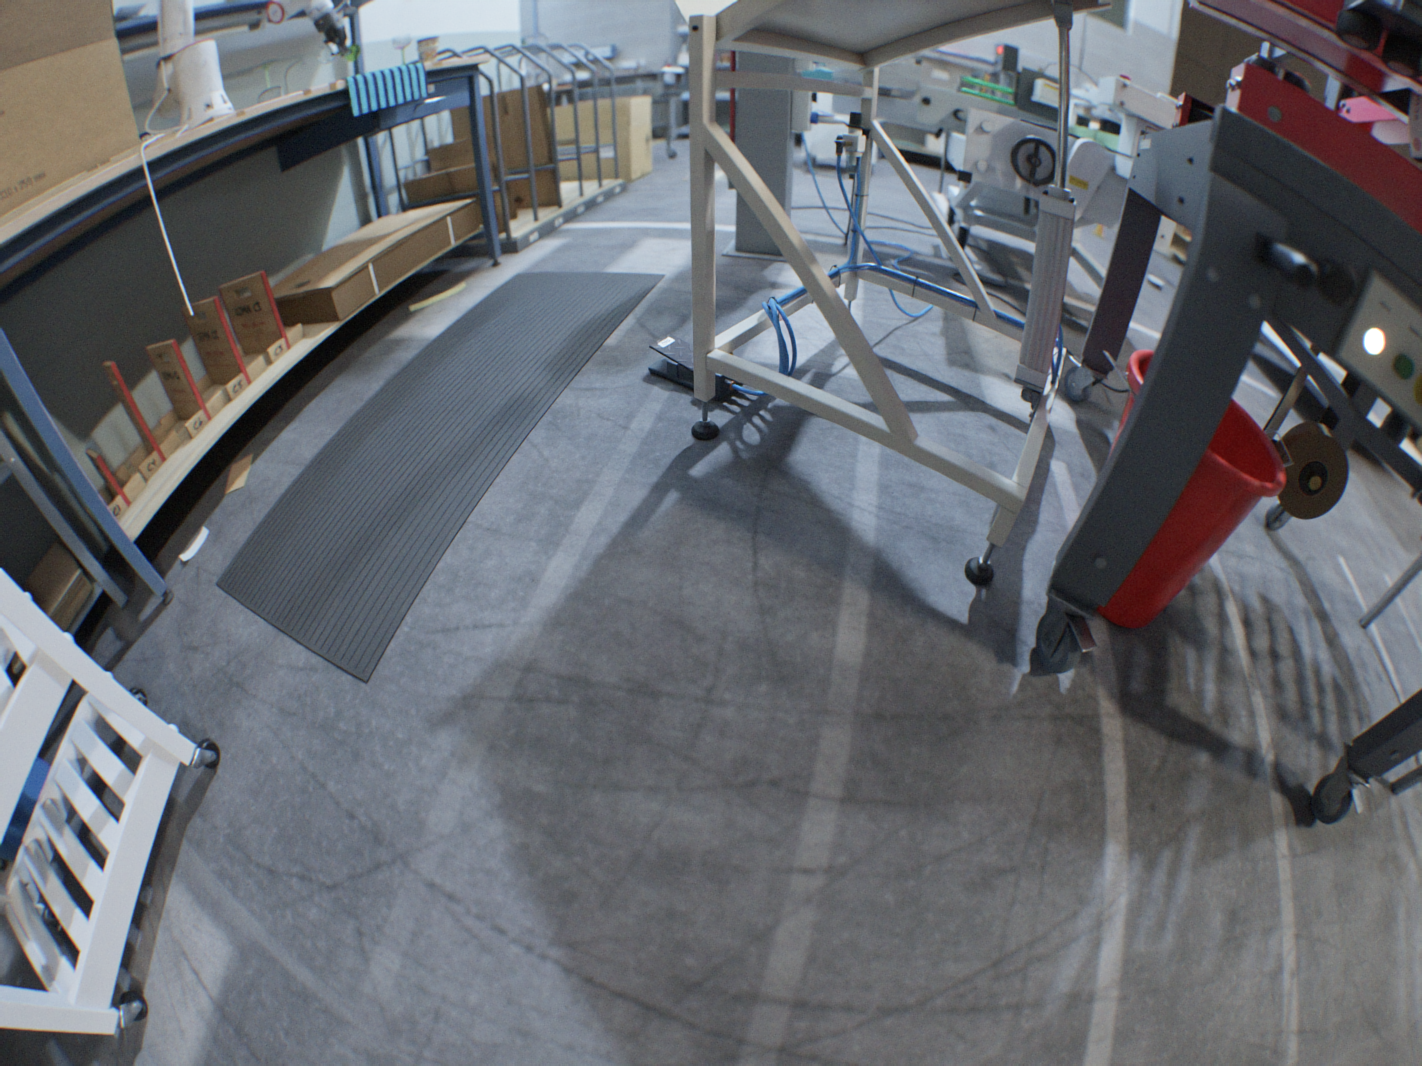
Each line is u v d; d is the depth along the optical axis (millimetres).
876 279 1273
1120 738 607
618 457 1031
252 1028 254
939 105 1527
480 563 850
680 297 1548
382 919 439
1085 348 1102
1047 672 702
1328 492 498
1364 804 348
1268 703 579
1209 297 315
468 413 1142
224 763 530
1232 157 235
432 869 504
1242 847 417
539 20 4063
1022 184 1243
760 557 866
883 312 1514
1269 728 544
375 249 1323
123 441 853
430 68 1045
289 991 319
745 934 481
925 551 873
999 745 630
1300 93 168
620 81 4649
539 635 761
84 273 546
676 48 4255
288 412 1227
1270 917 313
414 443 1072
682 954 463
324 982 349
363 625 747
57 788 275
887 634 765
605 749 645
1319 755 466
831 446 1057
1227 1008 246
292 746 583
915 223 2377
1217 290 304
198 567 808
